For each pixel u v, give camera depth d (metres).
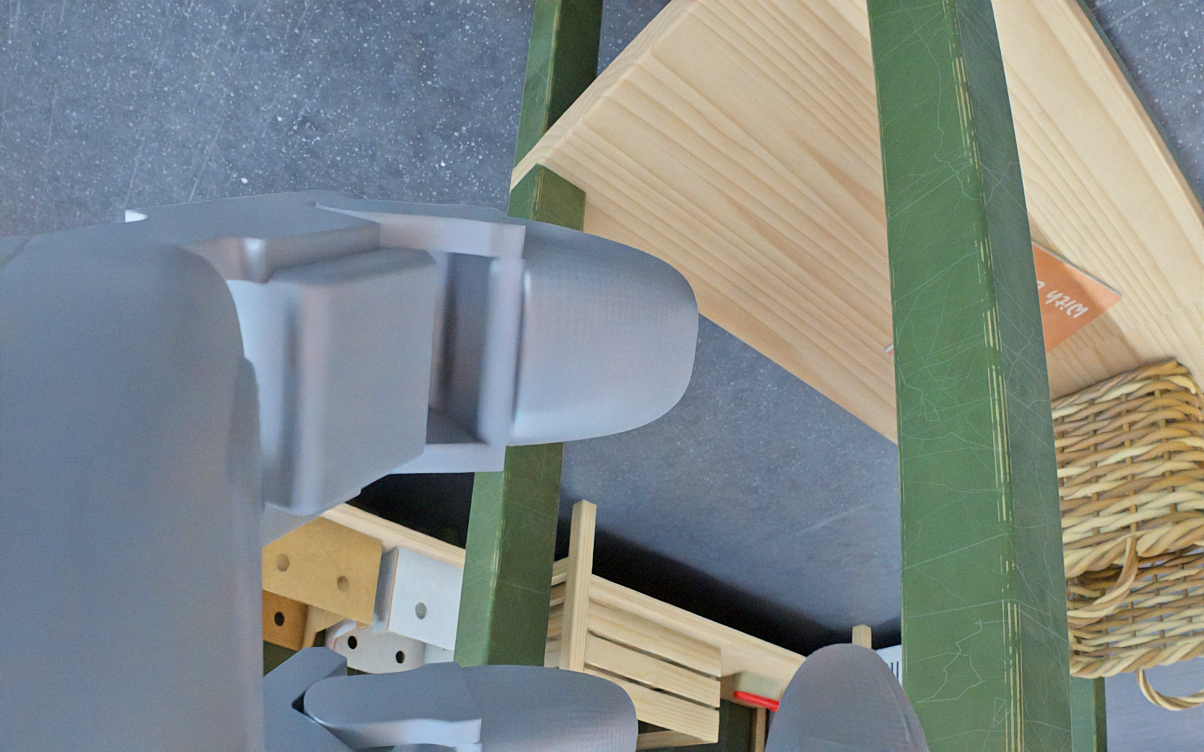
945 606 0.272
